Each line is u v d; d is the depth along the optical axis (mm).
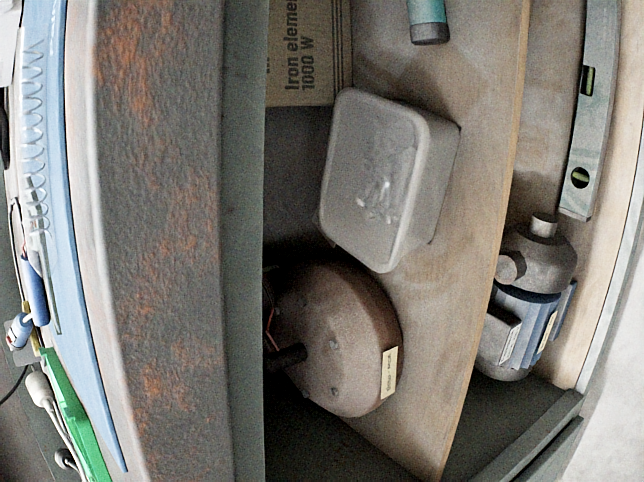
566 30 627
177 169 134
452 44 428
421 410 557
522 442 627
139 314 140
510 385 768
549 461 648
